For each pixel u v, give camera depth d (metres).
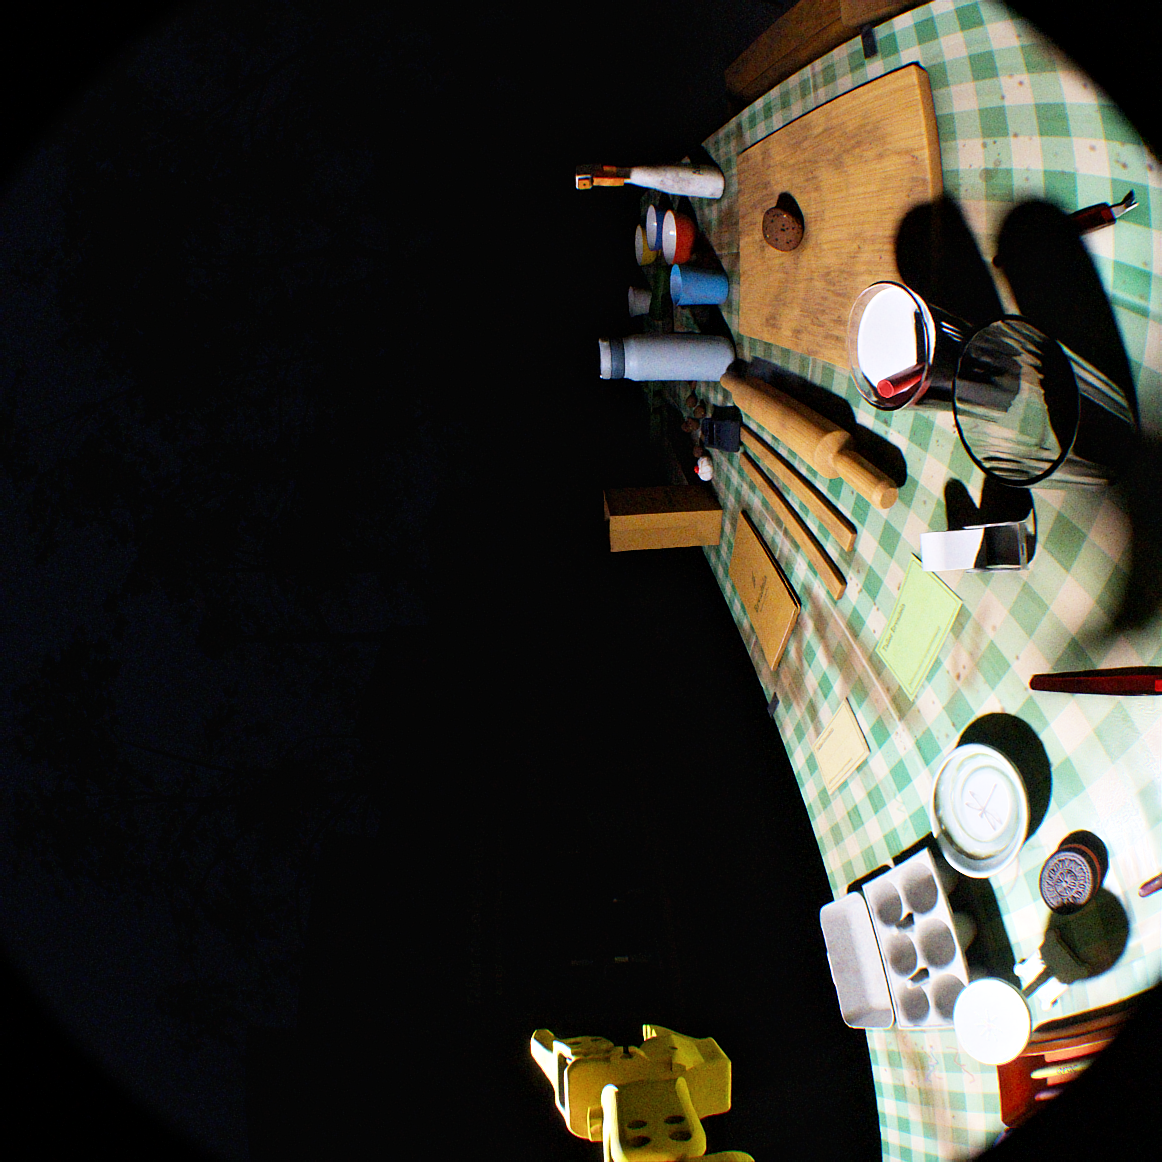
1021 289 0.119
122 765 3.382
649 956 1.132
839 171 0.215
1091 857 0.072
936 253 0.167
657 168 0.451
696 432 0.847
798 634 0.489
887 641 0.313
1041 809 0.126
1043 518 0.147
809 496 0.426
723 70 1.153
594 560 5.249
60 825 1.525
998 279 0.133
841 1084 0.489
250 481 4.268
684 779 3.710
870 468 0.288
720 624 3.019
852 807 0.345
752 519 0.613
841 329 0.299
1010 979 0.084
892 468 0.291
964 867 0.161
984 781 0.176
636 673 2.547
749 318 0.478
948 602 0.237
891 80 0.103
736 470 0.656
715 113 1.464
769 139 0.285
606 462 4.482
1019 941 0.097
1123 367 0.070
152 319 2.700
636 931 2.935
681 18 1.161
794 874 1.263
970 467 0.204
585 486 4.659
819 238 0.283
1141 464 0.073
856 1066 0.533
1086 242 0.059
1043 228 0.082
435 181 15.920
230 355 3.479
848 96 0.151
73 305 2.881
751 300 0.459
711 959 2.578
